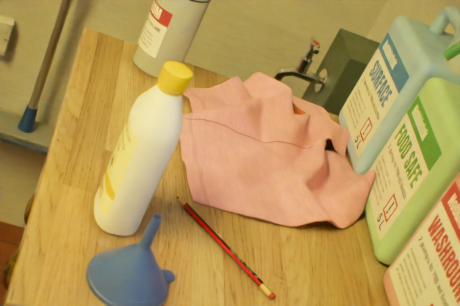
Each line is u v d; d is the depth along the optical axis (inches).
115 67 47.56
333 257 40.92
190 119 45.36
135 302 31.96
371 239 43.11
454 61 44.52
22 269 31.59
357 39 63.84
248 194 41.57
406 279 38.04
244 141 46.25
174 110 32.52
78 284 32.16
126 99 45.13
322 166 45.47
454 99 41.08
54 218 34.73
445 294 34.62
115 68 47.46
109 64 47.55
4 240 83.01
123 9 70.98
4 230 84.17
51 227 34.20
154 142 32.44
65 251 33.37
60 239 33.83
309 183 43.83
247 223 40.25
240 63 74.58
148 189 34.02
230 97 49.58
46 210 34.94
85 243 34.26
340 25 72.57
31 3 70.38
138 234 36.14
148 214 37.60
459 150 37.67
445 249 35.65
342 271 40.26
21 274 31.36
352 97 52.01
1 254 81.26
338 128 50.15
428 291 35.94
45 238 33.51
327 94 62.28
